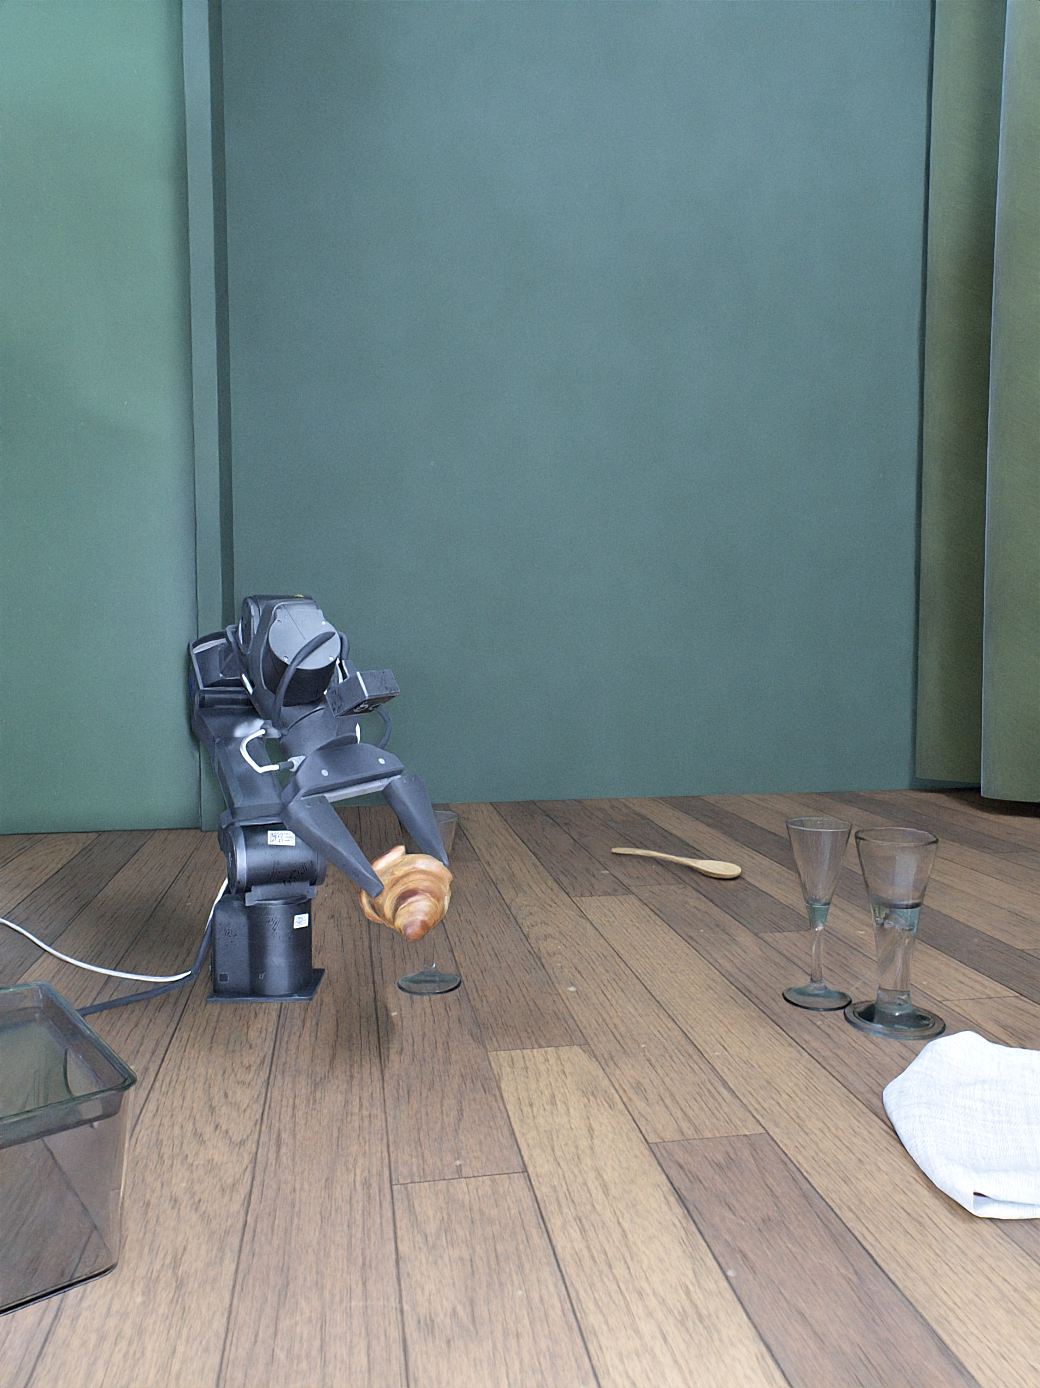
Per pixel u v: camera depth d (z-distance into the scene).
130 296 1.651
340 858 0.785
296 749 0.843
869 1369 0.468
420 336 1.900
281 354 1.858
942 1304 0.512
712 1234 0.569
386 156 1.872
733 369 2.009
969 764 2.024
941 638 2.039
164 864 1.454
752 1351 0.478
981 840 1.615
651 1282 0.527
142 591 1.678
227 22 1.813
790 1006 0.907
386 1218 0.584
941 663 2.041
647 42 1.945
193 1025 0.866
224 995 0.924
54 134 1.620
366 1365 0.469
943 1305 0.511
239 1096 0.735
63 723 1.668
